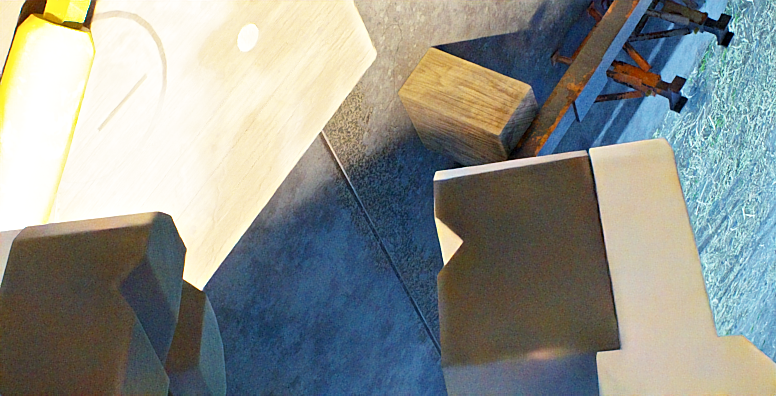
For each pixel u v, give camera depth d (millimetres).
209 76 525
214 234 570
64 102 422
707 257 4530
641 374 61
